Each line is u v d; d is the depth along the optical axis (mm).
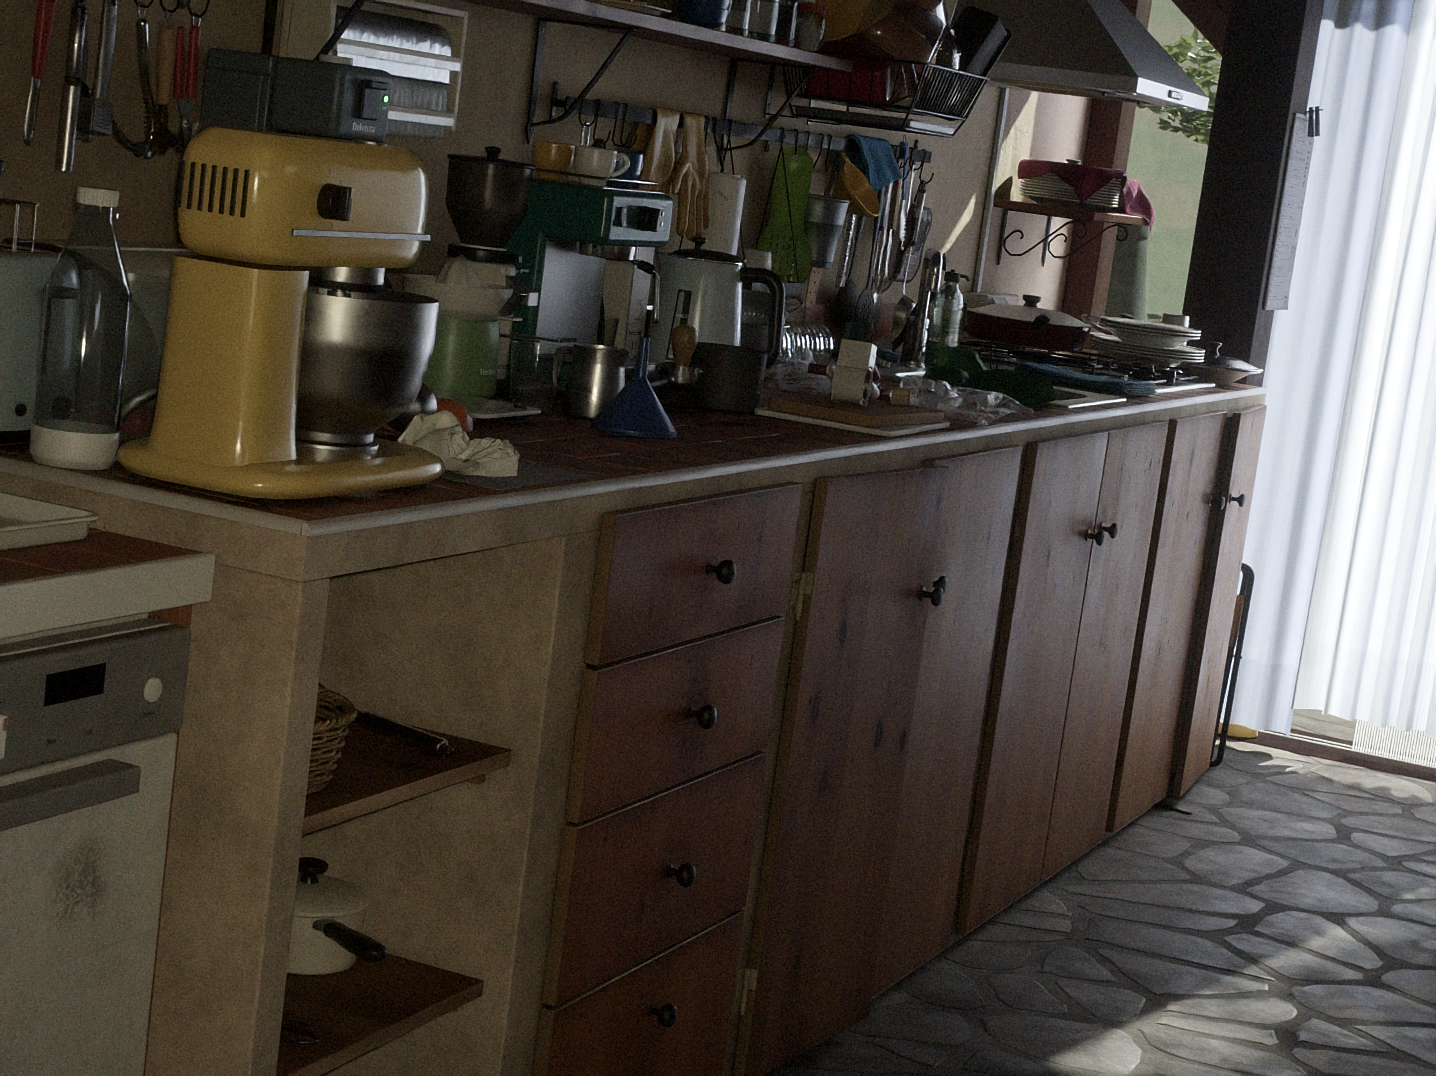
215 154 2404
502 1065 2946
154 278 2906
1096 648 4939
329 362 2542
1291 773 6260
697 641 3191
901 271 5601
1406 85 6257
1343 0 6281
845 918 3832
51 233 3050
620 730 3027
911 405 4050
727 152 4736
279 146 2404
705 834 3321
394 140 3698
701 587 3168
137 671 2297
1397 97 6237
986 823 4474
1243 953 4683
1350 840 5654
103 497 2464
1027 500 4365
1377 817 5903
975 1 5507
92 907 2305
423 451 2675
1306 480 6426
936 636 4039
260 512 2400
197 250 2437
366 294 2726
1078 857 5182
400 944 2984
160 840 2383
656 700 3105
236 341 2417
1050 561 4545
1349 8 6284
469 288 3461
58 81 3013
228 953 2448
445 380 3483
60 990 2284
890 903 4068
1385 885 5297
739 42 4217
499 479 2813
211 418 2432
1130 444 4898
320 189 2450
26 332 2582
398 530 2521
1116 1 5725
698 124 4497
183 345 2440
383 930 2992
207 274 2424
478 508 2652
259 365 2425
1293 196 6232
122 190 3157
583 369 3508
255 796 2420
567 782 2969
